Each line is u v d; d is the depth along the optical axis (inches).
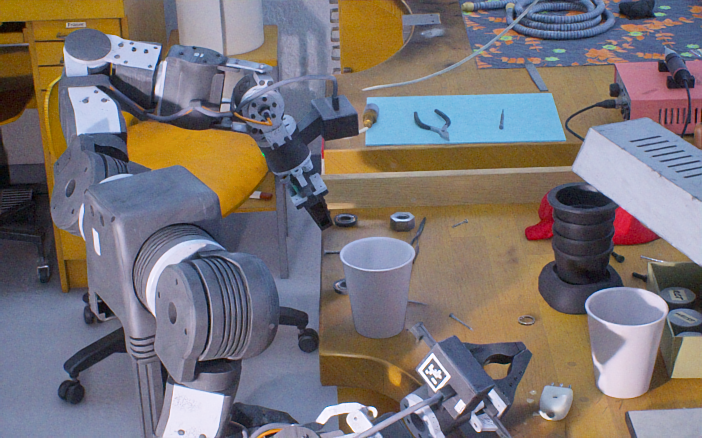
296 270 158.36
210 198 57.52
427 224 78.30
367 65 128.53
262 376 138.05
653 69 92.52
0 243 167.12
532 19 109.15
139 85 68.20
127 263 56.27
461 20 112.22
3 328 148.40
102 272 58.67
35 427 131.13
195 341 52.43
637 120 65.69
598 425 59.84
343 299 70.71
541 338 66.59
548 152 88.76
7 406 134.57
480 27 110.24
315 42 175.55
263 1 173.28
